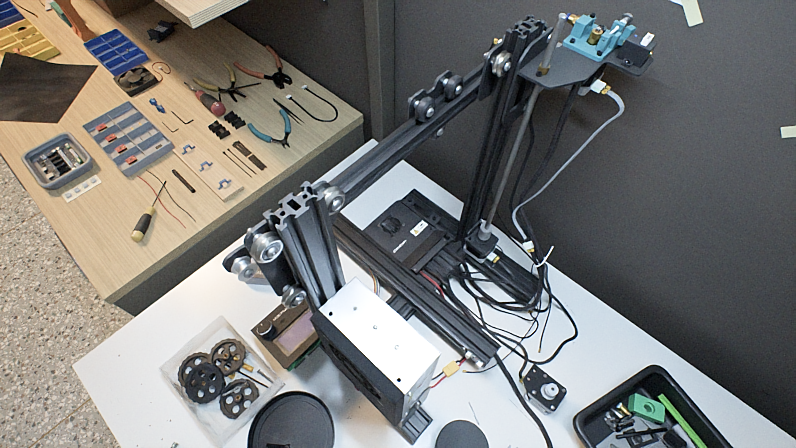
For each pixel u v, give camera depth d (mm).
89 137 937
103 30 1161
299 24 933
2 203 1786
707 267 577
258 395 626
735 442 593
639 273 676
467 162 816
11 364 1415
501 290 724
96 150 915
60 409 1336
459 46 643
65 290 1561
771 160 437
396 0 676
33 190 857
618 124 536
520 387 637
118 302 754
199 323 699
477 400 628
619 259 688
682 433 581
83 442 1283
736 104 428
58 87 1029
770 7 362
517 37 391
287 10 932
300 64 1051
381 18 673
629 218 620
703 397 626
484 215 891
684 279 618
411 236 735
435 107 396
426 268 689
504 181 551
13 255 1646
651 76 470
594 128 565
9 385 1378
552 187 693
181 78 1043
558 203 707
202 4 571
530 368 615
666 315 692
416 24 678
